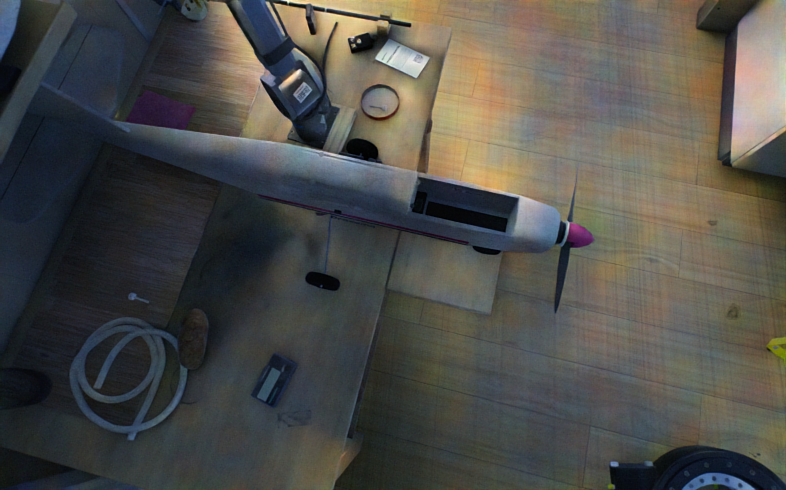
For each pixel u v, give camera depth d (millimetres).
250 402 828
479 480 1500
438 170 1822
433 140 1861
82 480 1043
